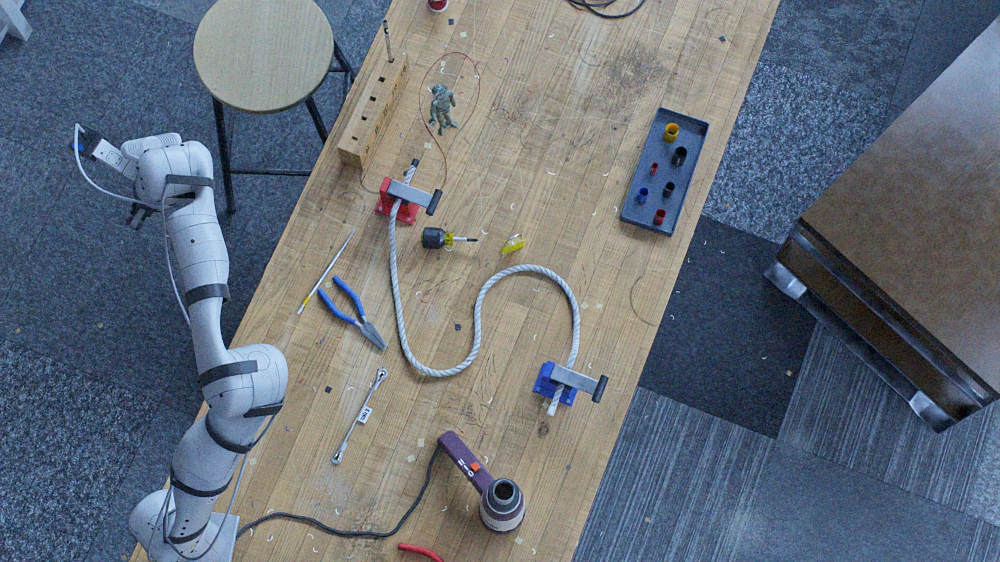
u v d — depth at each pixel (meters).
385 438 2.484
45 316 3.465
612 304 2.562
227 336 3.451
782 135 3.623
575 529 2.435
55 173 3.583
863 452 3.367
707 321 3.467
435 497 2.452
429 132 2.667
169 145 2.034
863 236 3.068
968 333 3.001
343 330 2.545
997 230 3.074
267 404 1.845
